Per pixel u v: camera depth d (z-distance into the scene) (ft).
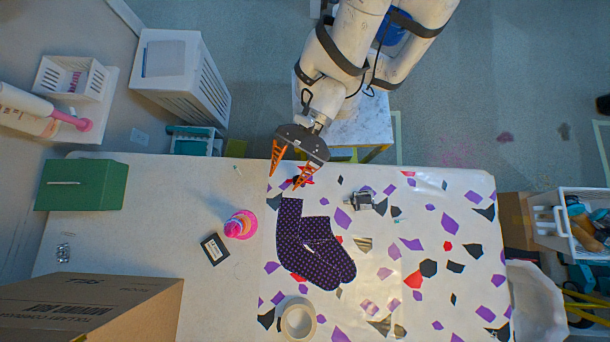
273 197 2.323
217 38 5.576
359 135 2.537
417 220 2.265
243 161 2.409
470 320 2.073
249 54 5.474
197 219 2.283
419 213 2.280
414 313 2.087
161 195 2.337
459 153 4.914
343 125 2.564
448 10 1.141
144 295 1.723
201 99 3.641
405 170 2.377
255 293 2.135
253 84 5.301
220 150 4.855
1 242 2.079
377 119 2.577
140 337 1.601
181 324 2.083
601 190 3.114
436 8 1.133
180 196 2.334
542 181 4.773
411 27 1.277
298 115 1.374
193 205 2.313
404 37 5.549
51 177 2.111
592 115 5.083
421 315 2.084
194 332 2.068
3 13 2.019
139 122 3.695
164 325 1.878
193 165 2.403
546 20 5.629
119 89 3.279
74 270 2.188
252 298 2.126
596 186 4.744
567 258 4.256
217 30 5.626
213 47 5.522
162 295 1.831
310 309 1.956
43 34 2.325
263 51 5.489
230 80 5.327
